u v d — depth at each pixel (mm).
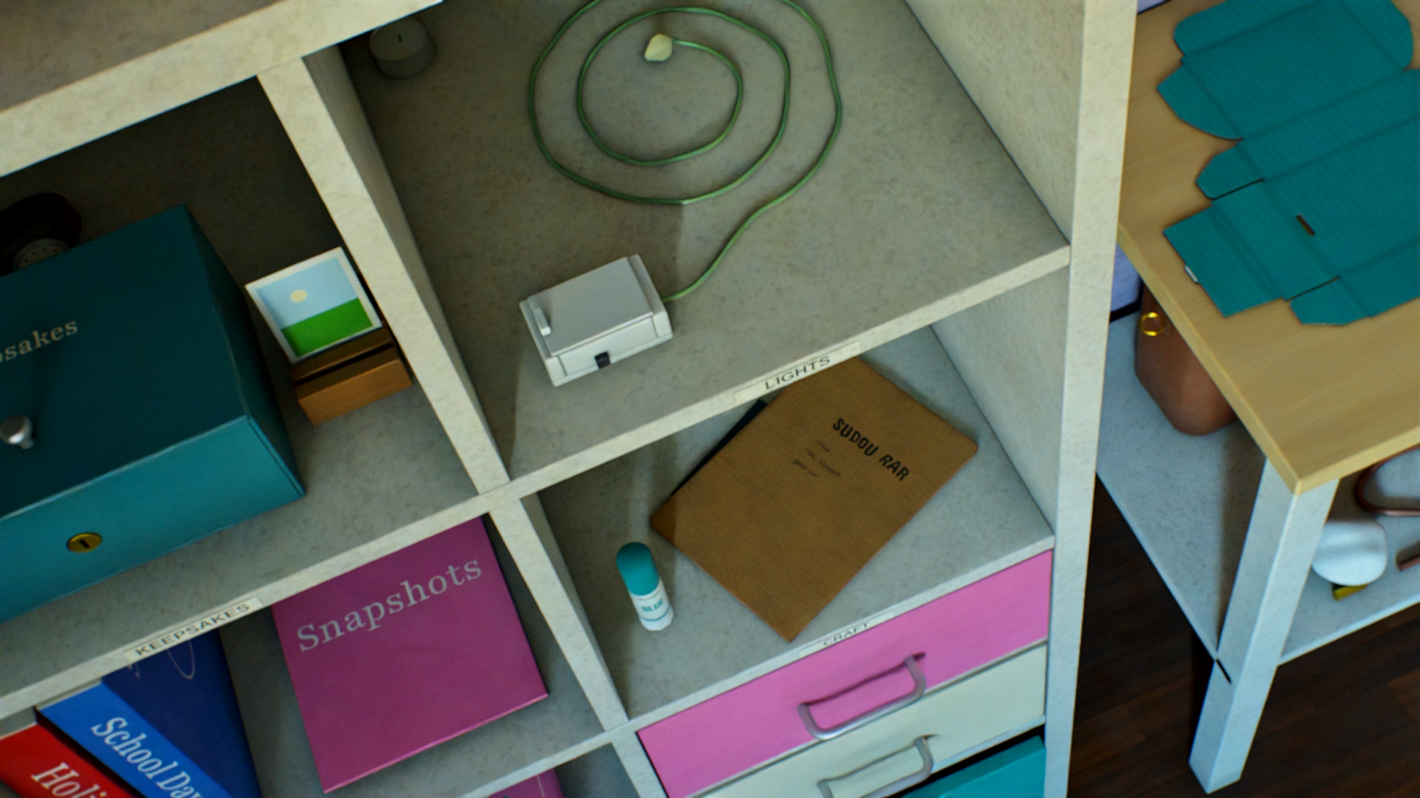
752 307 976
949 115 1028
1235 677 1625
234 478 917
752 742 1349
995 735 1550
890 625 1276
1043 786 1650
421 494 943
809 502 1300
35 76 632
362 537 935
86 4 649
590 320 952
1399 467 1724
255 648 1310
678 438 1353
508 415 962
